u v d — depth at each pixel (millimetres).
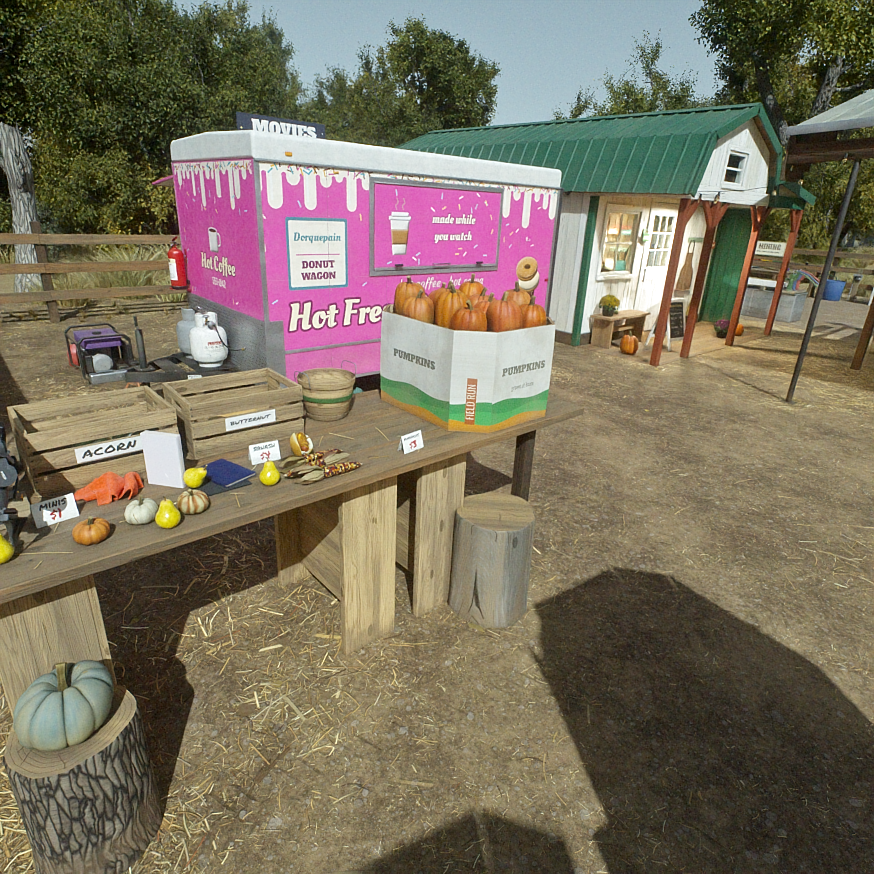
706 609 2861
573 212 7874
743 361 7971
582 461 4488
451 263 5719
